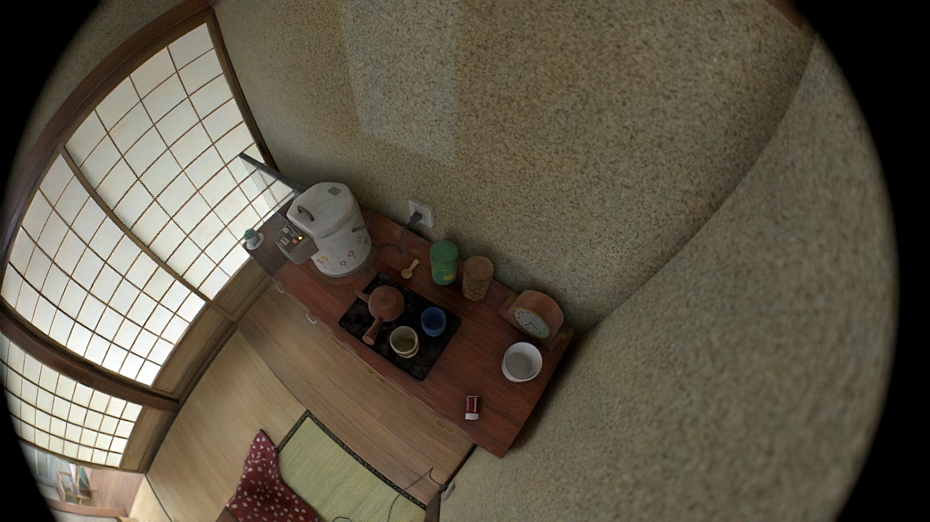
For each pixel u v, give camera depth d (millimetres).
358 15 379
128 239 736
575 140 400
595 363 558
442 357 757
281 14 424
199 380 1431
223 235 1288
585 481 289
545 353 760
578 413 476
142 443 995
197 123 788
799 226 102
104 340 700
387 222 973
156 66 414
